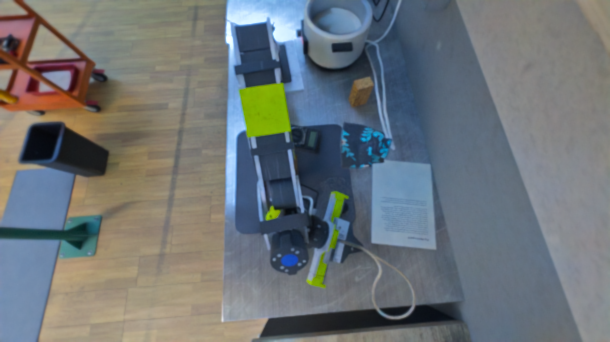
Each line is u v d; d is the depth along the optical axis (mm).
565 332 349
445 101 588
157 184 1583
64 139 1323
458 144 552
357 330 571
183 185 1581
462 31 513
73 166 1382
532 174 382
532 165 381
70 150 1356
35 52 1923
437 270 587
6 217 1513
